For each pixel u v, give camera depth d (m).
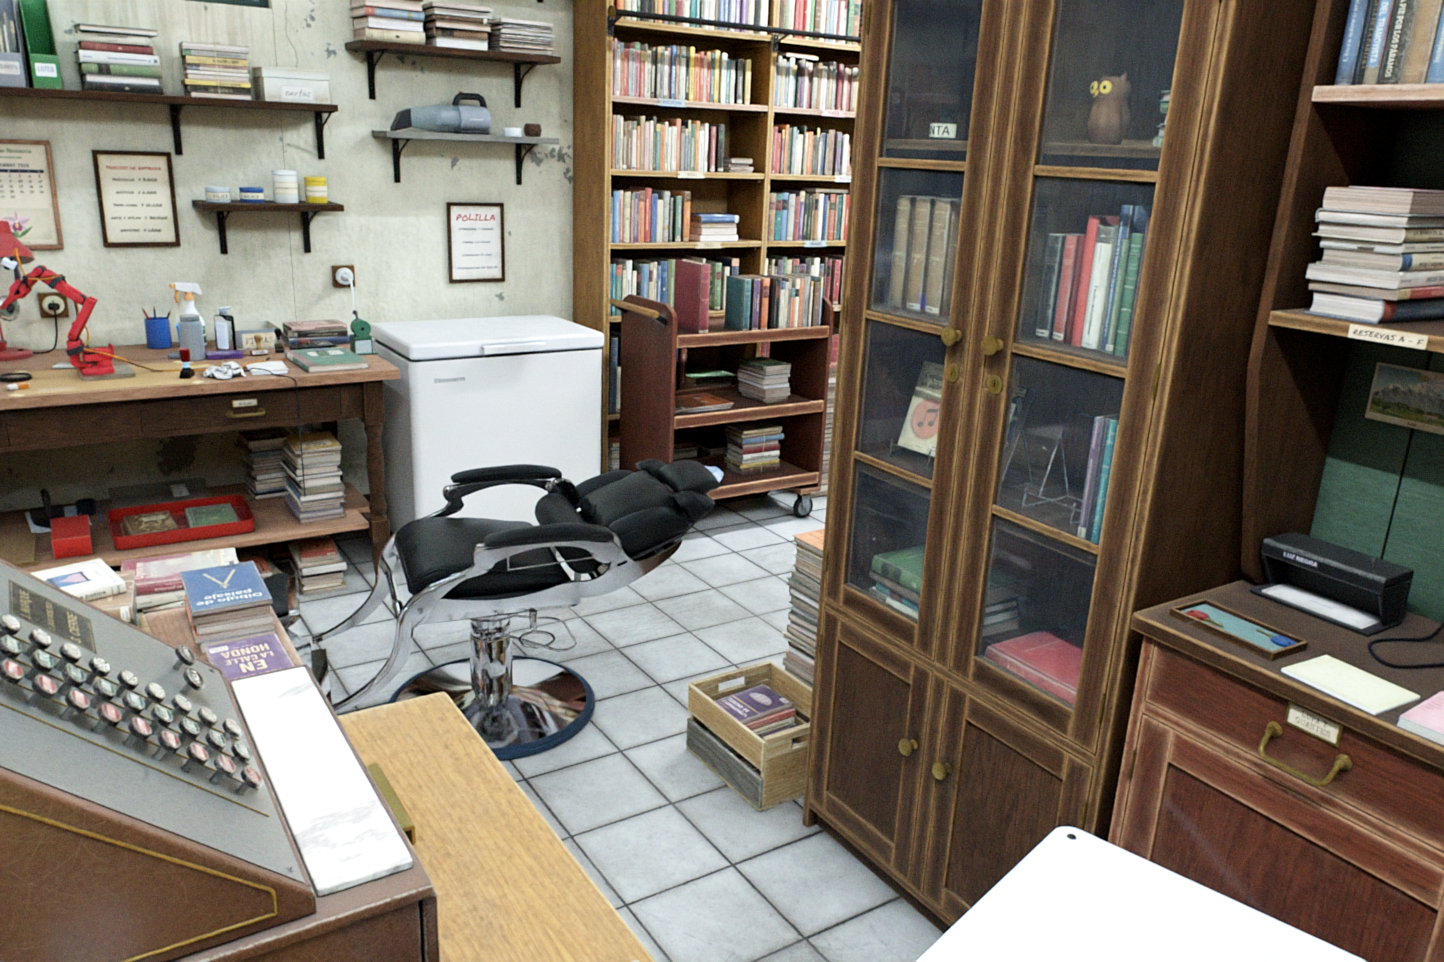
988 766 2.113
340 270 4.234
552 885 0.993
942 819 2.236
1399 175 1.692
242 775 0.815
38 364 3.554
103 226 3.774
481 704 3.053
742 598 4.012
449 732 1.240
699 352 5.281
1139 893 1.134
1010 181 1.871
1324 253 1.598
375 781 0.994
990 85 1.881
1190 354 1.669
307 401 3.624
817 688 2.555
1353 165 1.641
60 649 0.799
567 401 4.283
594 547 2.834
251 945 0.725
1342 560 1.697
